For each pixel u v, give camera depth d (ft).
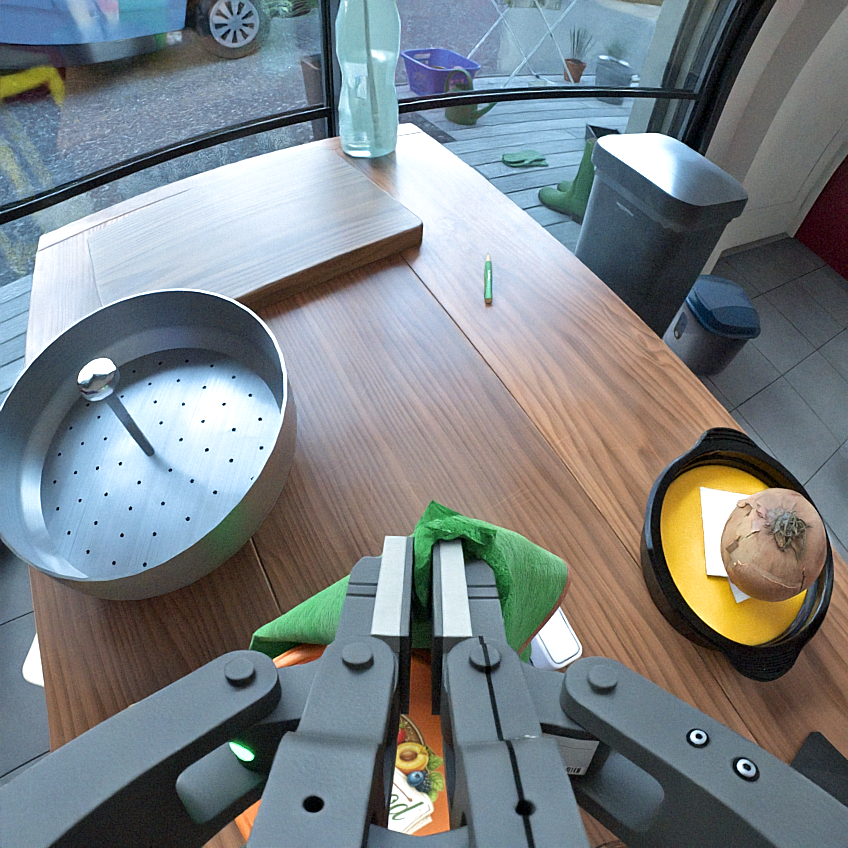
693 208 2.754
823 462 4.261
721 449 1.097
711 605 0.935
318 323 1.441
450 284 1.568
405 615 0.283
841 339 5.441
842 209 5.945
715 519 1.046
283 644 0.783
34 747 2.534
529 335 1.457
